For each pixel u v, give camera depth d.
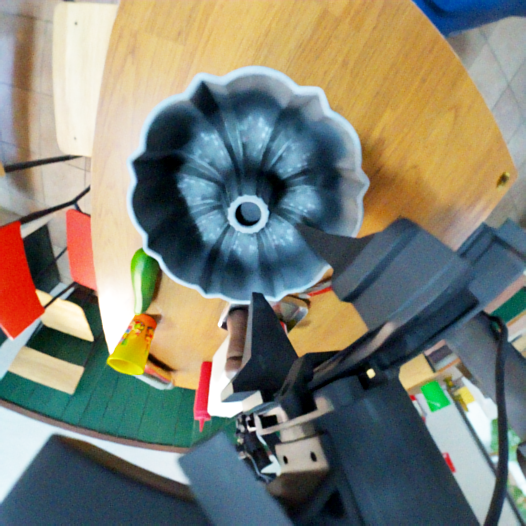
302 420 0.051
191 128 0.194
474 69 0.554
